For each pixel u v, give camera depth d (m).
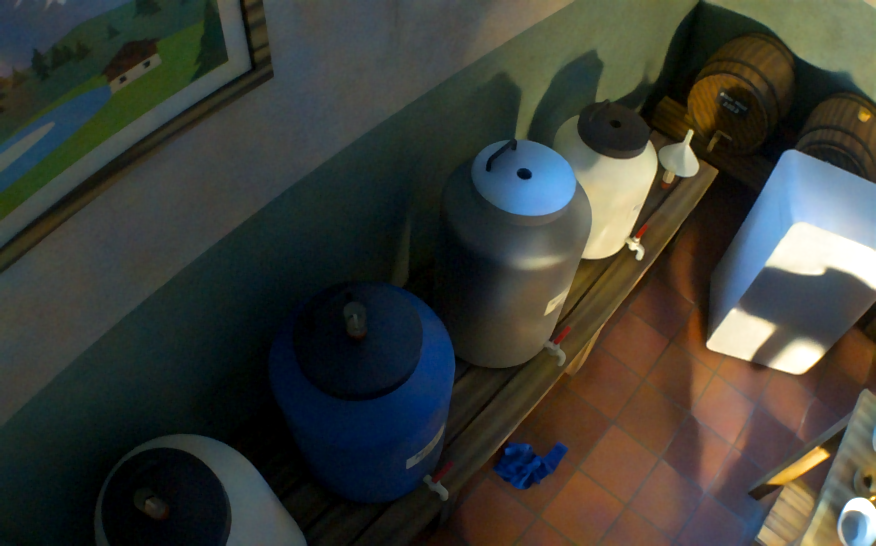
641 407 2.353
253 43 0.919
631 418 2.326
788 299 2.080
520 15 1.555
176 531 0.994
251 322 1.450
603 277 2.059
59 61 0.671
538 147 1.492
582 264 2.086
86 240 0.906
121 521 0.993
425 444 1.368
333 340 1.227
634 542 2.046
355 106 1.273
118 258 0.989
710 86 2.461
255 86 0.984
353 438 1.211
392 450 1.269
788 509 1.878
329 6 1.027
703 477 2.182
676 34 2.817
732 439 2.270
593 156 1.790
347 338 1.231
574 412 2.340
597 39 2.060
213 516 1.016
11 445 0.981
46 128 0.715
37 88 0.666
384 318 1.259
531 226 1.410
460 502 2.136
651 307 2.617
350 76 1.198
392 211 1.675
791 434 2.273
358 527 1.581
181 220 1.067
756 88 2.296
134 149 0.860
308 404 1.223
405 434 1.235
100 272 0.971
